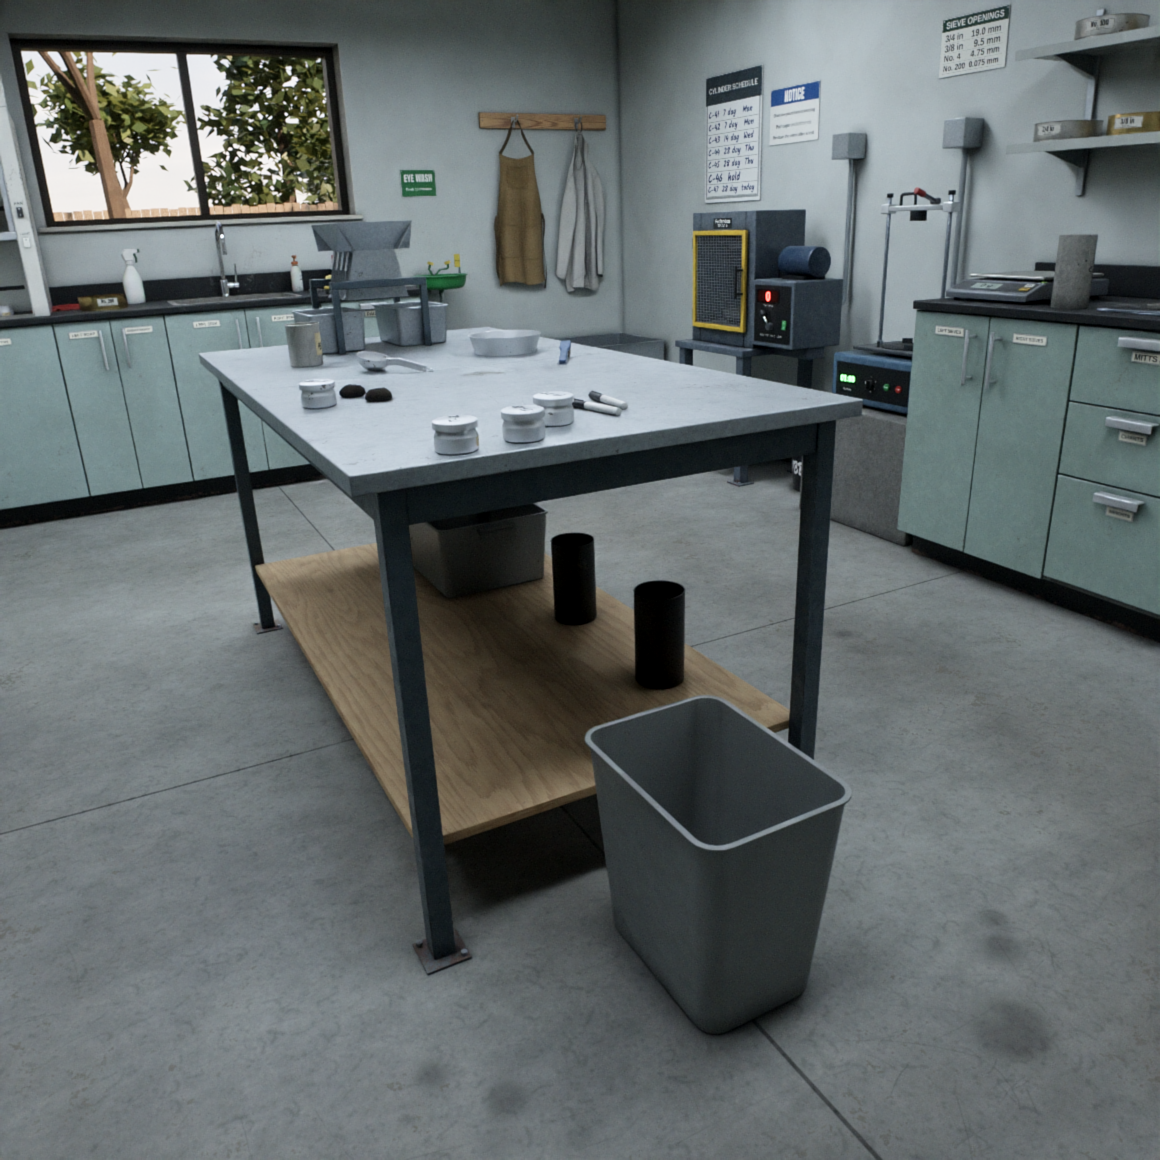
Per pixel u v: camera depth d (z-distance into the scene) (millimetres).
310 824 1921
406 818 1564
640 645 1955
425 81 4825
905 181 3667
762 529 3661
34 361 3847
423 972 1523
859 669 2500
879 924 1590
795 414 1522
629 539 3599
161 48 4324
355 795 2017
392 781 1672
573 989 1479
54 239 4257
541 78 5108
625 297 5741
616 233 5615
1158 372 2345
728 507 3957
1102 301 2810
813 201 4143
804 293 3800
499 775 1680
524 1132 1241
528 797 1612
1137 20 2606
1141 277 2892
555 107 5197
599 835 1857
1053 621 2746
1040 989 1437
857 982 1470
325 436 1439
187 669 2638
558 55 5113
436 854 1473
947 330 2911
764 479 4366
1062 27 2963
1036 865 1717
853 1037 1369
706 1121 1247
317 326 2221
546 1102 1284
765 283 3921
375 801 1993
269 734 2277
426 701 1379
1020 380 2715
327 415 1608
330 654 2189
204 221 4516
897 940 1553
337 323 2411
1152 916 1575
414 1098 1296
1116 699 2292
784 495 4102
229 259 4645
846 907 1634
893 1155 1187
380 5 4607
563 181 5355
